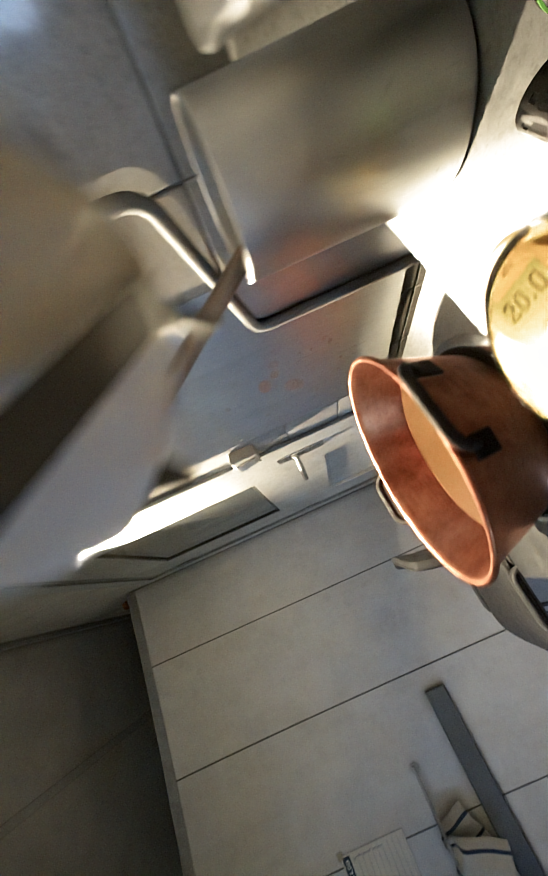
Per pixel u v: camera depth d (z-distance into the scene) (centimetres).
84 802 204.2
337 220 22.1
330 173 19.7
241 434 84.8
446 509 66.3
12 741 182.7
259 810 167.3
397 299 62.3
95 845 200.4
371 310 62.1
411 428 70.5
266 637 192.3
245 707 182.4
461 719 164.9
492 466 38.9
